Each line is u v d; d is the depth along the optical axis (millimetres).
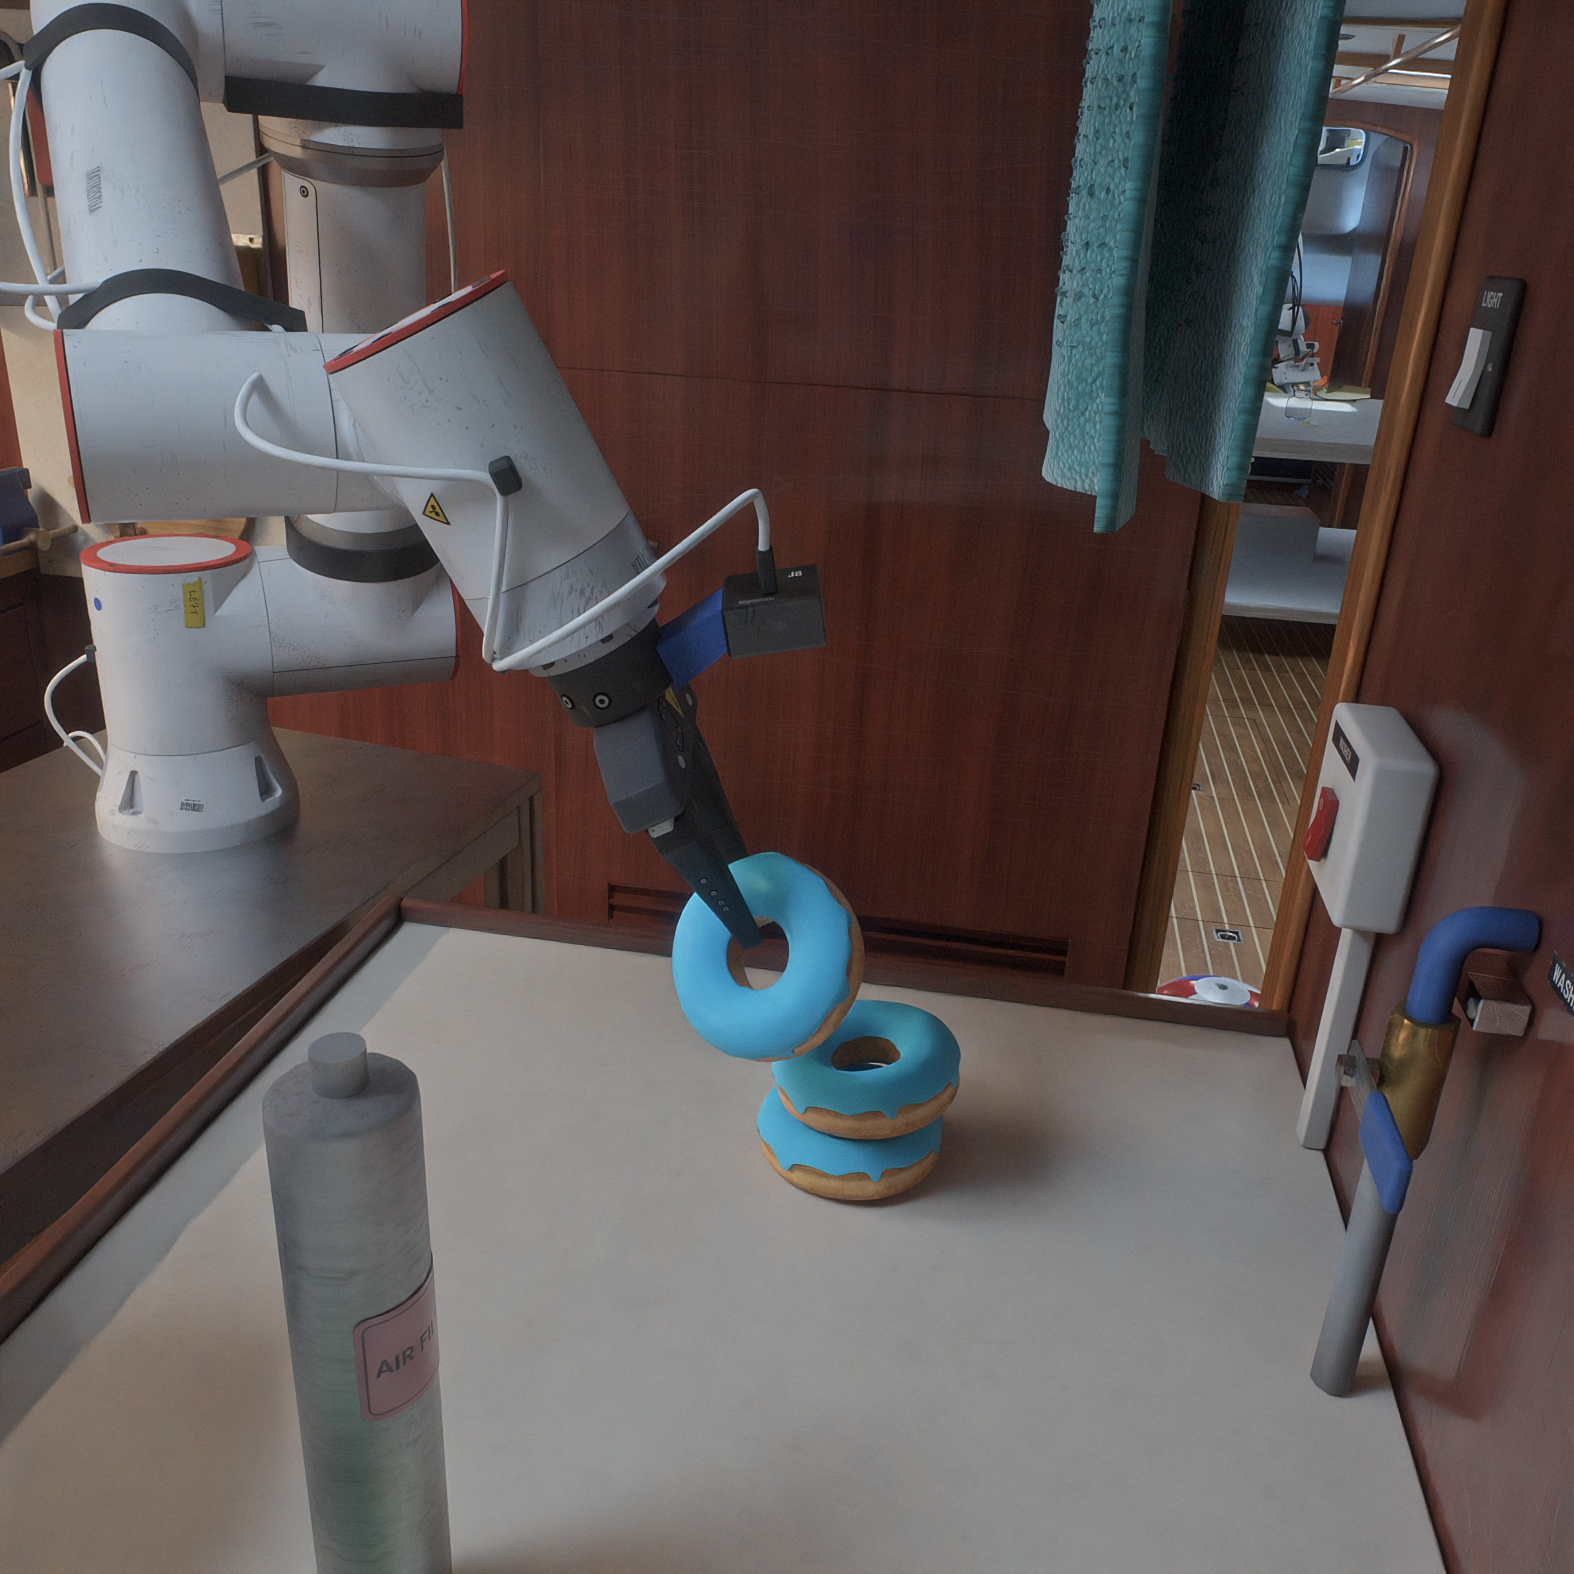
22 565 1943
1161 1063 832
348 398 516
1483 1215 530
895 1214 693
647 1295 633
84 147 643
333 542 998
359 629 1033
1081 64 1402
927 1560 514
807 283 1529
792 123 1471
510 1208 684
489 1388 579
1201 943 2878
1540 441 561
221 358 566
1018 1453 561
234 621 995
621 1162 721
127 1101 764
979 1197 708
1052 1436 570
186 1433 551
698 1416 571
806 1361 601
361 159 850
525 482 521
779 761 1750
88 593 982
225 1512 519
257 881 986
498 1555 508
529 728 1948
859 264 1512
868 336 1538
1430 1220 587
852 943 615
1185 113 411
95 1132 747
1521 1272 490
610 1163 720
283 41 799
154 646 977
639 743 567
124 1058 778
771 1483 542
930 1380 594
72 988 843
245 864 1010
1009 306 1500
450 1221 673
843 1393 586
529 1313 620
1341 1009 722
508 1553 509
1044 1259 668
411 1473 431
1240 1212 707
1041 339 1507
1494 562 599
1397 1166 474
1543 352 569
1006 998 887
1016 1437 568
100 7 707
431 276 1735
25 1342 591
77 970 863
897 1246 672
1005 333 1511
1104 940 1762
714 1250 663
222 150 1710
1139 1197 714
